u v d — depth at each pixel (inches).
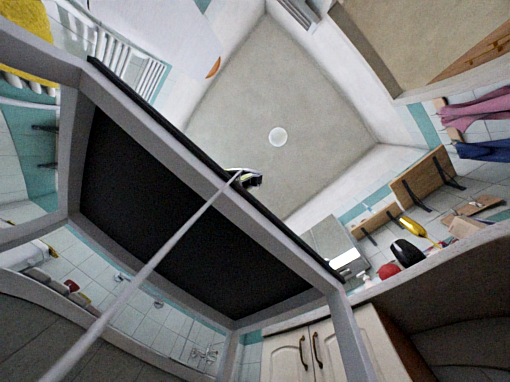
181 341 38.53
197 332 43.09
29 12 16.59
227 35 49.99
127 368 14.06
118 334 15.20
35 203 32.10
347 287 38.16
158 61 35.68
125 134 11.67
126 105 9.24
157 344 34.24
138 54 29.21
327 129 73.06
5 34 6.08
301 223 79.85
